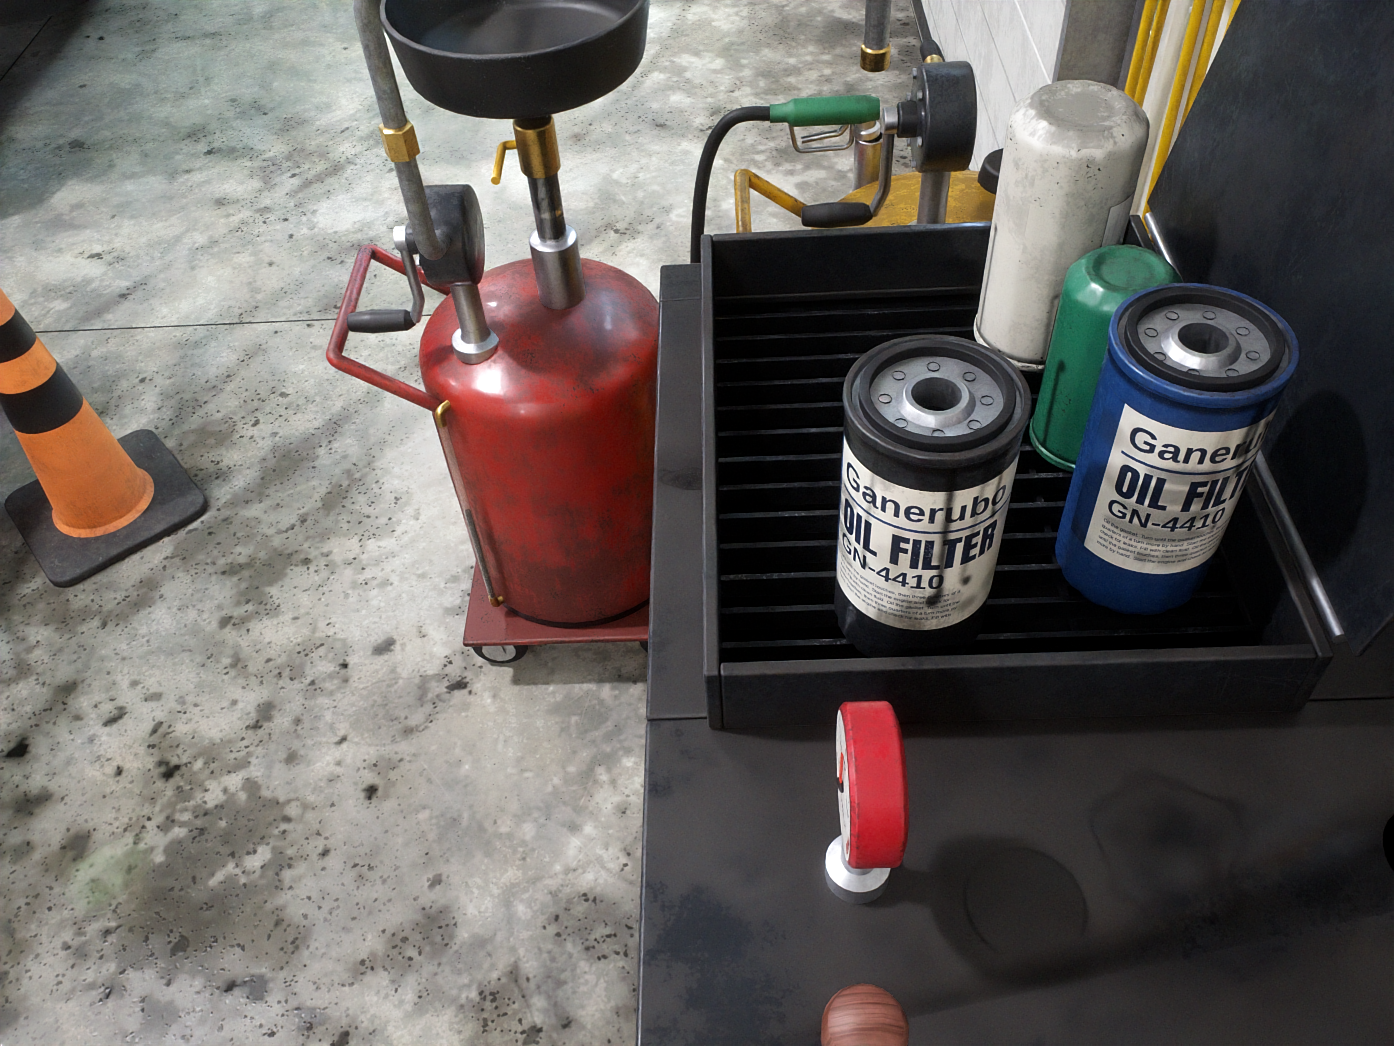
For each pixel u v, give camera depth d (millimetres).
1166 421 784
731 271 1227
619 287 1775
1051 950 771
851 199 1746
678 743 890
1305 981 749
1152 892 793
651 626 966
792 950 780
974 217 1628
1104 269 948
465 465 1784
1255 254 979
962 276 1232
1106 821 829
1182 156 1119
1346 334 851
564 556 1871
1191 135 1105
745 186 1682
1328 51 900
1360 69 859
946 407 799
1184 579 903
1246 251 993
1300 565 875
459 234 1495
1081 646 946
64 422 2223
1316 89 912
